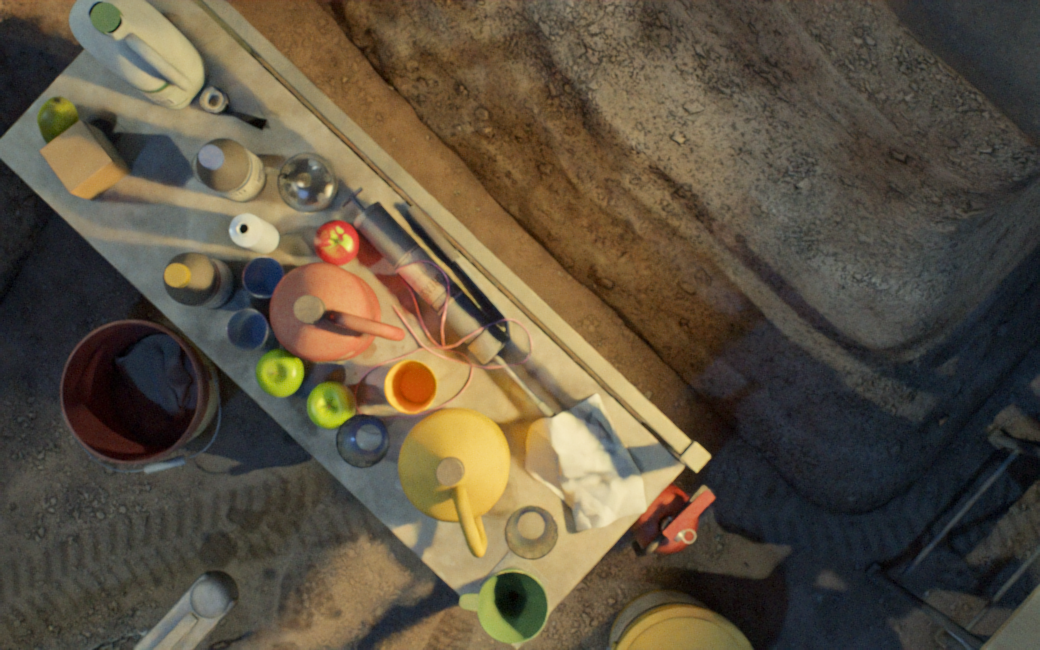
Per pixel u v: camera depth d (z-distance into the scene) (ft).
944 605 9.795
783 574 9.801
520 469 7.131
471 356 7.145
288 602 9.800
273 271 7.148
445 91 9.496
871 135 6.782
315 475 9.821
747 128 7.775
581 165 8.997
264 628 9.797
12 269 9.783
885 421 9.127
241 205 7.163
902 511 9.811
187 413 9.808
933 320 8.289
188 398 9.787
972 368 9.190
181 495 9.819
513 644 7.111
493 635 6.449
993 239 8.033
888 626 9.792
